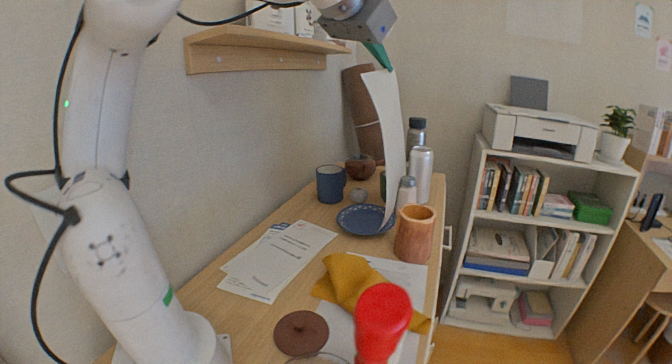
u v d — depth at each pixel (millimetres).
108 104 213
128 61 212
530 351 963
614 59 721
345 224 613
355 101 1044
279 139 717
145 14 136
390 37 1106
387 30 350
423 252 473
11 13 127
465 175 1212
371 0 328
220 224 542
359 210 672
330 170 765
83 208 136
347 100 1162
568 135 696
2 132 153
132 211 177
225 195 549
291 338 324
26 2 139
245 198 614
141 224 184
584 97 846
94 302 147
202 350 238
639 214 764
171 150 405
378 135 1072
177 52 376
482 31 940
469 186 1095
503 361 952
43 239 211
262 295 415
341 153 1178
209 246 515
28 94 176
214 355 237
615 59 718
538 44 859
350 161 865
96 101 201
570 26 766
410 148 846
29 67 169
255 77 582
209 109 472
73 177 181
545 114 763
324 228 617
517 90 947
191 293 409
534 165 1025
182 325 220
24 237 186
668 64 584
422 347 317
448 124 1157
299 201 750
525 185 857
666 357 556
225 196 549
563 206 834
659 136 599
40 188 206
